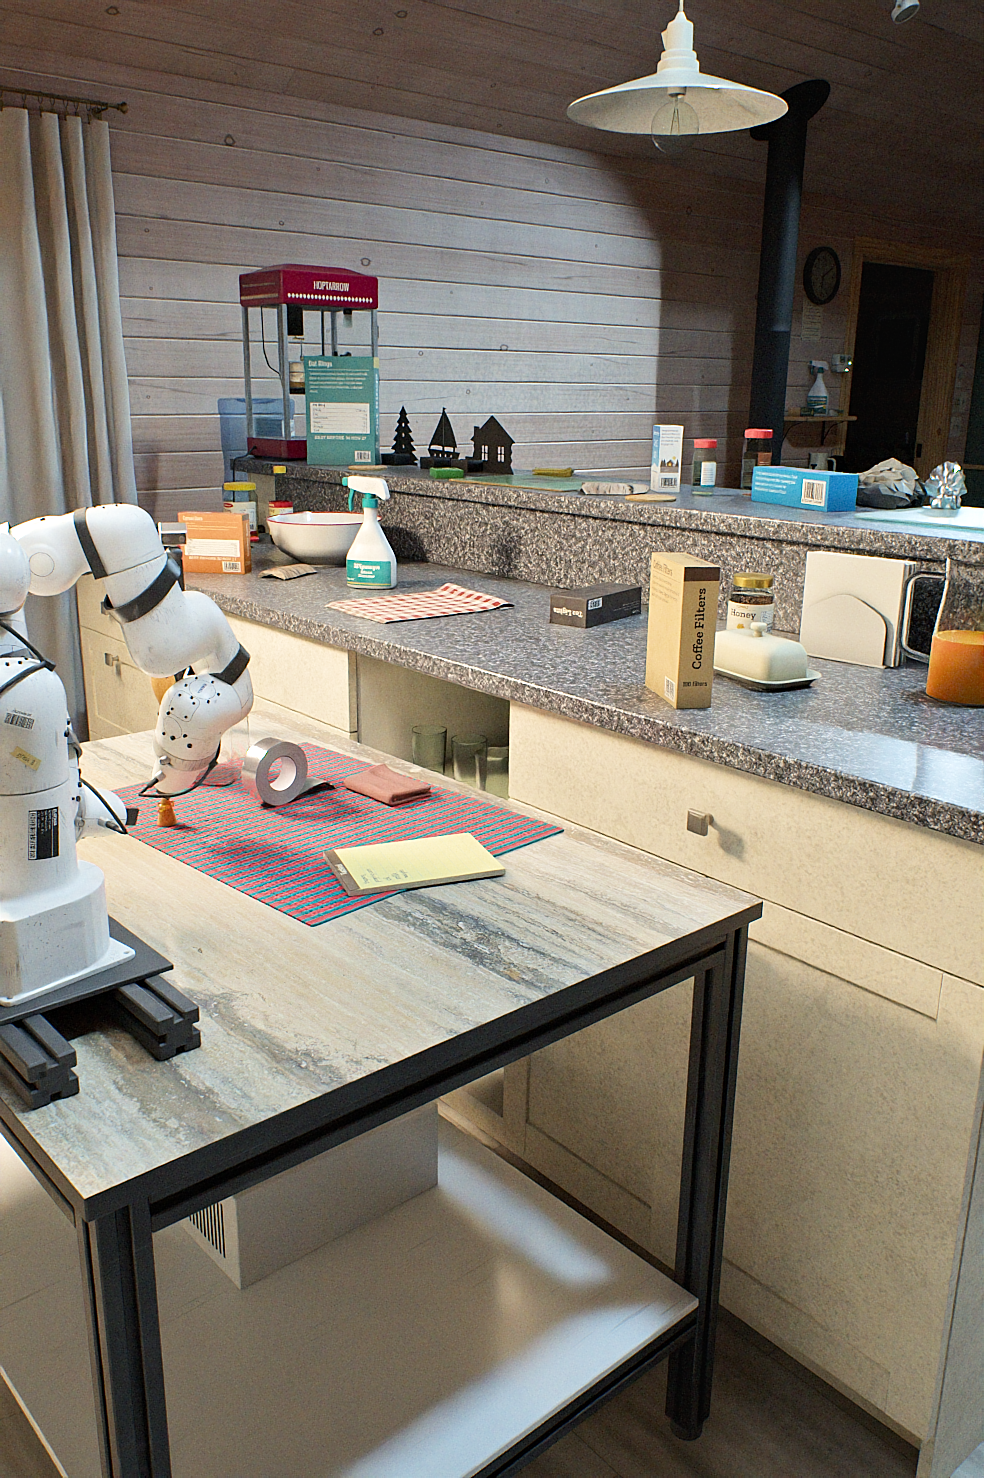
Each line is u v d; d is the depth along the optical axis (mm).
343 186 4136
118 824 1235
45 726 1013
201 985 1149
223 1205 1476
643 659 1871
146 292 3779
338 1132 1011
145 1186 880
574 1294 1484
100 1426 955
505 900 1348
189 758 1437
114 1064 1015
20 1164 1716
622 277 5065
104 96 3566
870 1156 1431
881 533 1886
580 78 4330
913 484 2190
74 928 1050
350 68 3901
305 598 2361
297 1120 965
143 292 3772
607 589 2193
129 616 1349
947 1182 1346
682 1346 1532
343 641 2078
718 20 4260
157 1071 1005
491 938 1255
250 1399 1325
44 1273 1508
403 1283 1499
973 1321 1439
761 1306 1607
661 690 1639
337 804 1640
